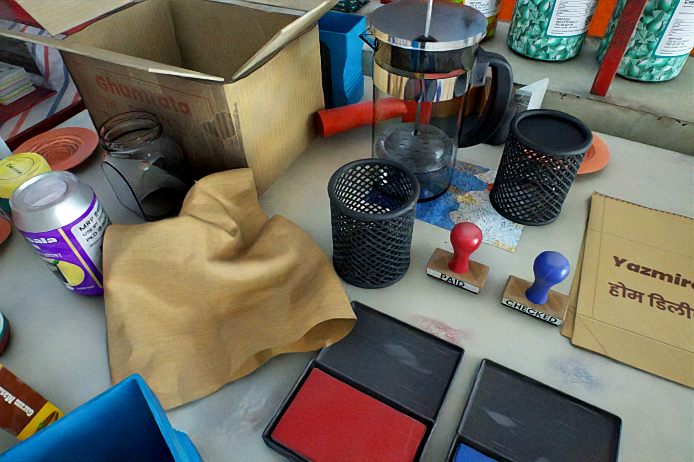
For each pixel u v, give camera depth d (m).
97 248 0.385
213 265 0.375
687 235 0.456
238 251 0.443
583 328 0.382
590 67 0.692
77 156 0.563
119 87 0.482
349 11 0.868
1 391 0.277
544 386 0.343
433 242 0.463
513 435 0.322
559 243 0.458
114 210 0.509
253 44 0.584
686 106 0.606
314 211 0.500
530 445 0.317
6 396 0.282
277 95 0.478
